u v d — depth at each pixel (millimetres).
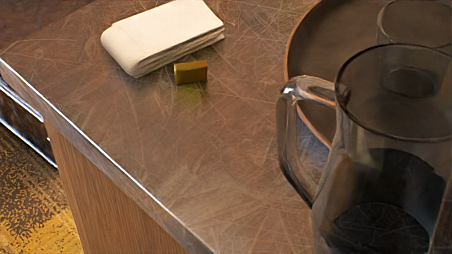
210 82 761
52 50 809
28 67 790
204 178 669
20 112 1863
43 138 1846
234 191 656
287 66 739
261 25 825
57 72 782
